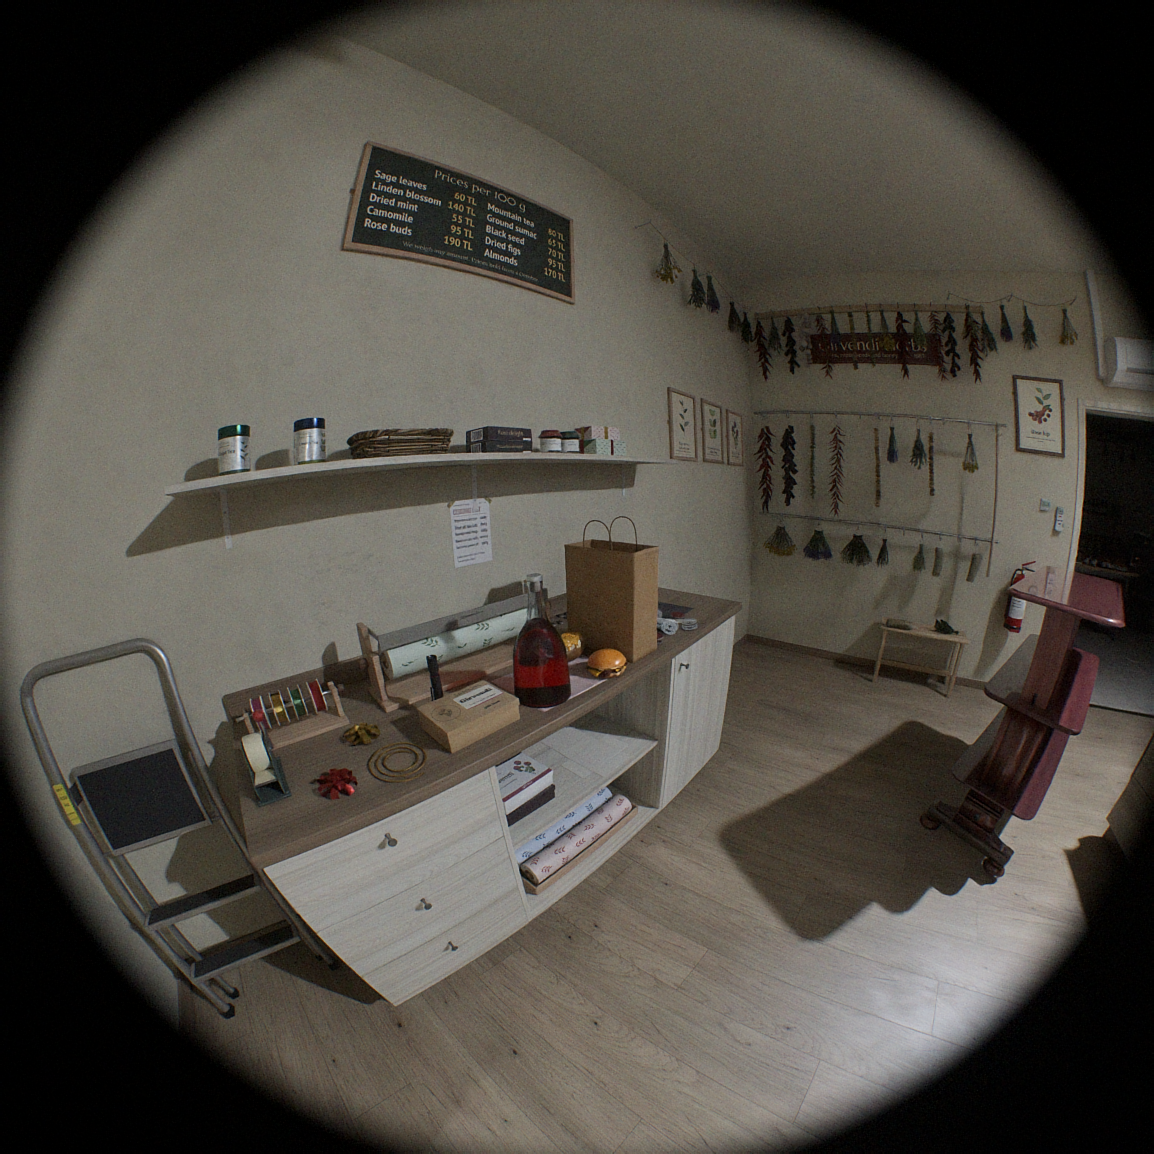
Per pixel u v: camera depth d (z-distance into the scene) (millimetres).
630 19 457
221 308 548
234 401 653
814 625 2963
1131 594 2493
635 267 1676
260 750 537
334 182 622
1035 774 763
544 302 1317
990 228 927
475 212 989
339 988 612
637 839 1425
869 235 1498
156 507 544
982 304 1411
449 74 639
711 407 2386
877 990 529
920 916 709
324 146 542
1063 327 987
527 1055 522
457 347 1106
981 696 1866
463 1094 386
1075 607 573
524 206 1122
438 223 911
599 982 778
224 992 433
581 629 1259
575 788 1150
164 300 425
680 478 2192
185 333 498
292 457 809
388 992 552
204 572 664
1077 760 948
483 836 774
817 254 1923
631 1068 482
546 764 1272
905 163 810
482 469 1267
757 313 2626
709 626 1414
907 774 1448
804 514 2874
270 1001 478
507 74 686
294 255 639
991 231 943
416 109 668
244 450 602
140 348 420
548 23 472
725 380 2543
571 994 734
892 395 2151
